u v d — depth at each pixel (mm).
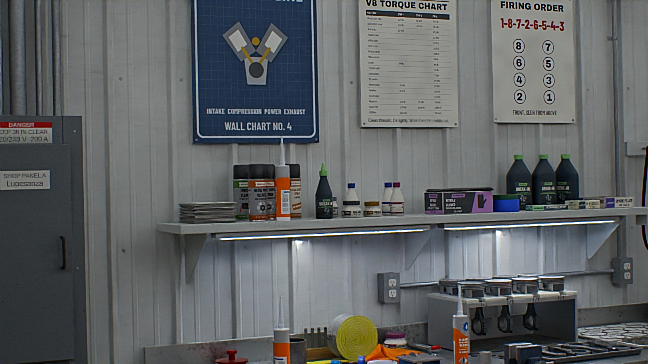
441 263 4383
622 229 4782
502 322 4392
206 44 3936
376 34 4237
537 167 4456
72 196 3636
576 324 4259
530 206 4292
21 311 3517
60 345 3570
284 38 4069
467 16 4446
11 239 3505
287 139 4071
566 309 4305
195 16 3919
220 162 3980
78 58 3757
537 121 4565
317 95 4126
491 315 4485
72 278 3590
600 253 4733
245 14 4002
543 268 4577
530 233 4573
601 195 4738
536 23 4567
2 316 3490
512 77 4512
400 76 4282
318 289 4146
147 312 3857
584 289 4677
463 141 4430
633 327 4567
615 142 4736
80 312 3644
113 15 3811
